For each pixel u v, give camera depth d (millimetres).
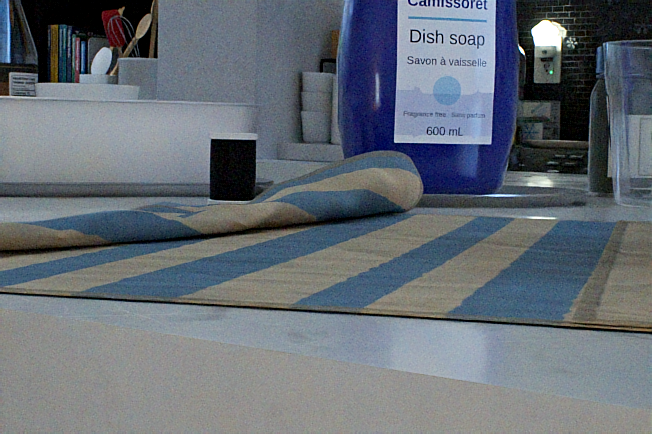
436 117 755
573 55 3108
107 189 754
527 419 235
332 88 2794
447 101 755
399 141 752
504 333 298
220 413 279
